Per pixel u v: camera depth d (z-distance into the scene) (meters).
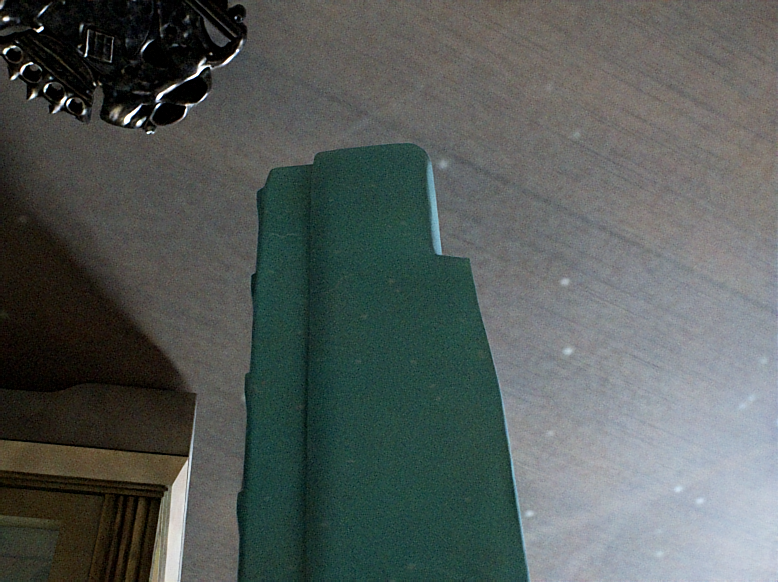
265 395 0.063
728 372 0.175
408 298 0.066
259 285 0.069
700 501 0.189
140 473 0.158
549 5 0.142
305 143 0.151
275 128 0.149
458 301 0.066
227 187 0.154
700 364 0.174
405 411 0.060
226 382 0.172
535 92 0.148
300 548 0.055
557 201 0.157
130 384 0.171
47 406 0.164
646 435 0.181
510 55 0.145
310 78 0.146
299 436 0.060
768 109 0.151
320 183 0.075
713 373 0.175
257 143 0.151
